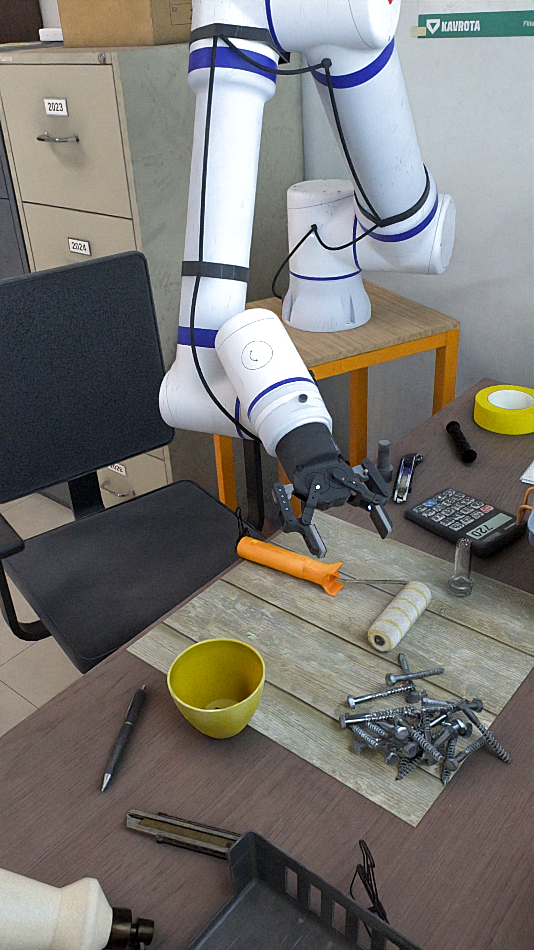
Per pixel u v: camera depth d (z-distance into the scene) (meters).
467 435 1.384
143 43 1.837
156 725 0.865
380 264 1.650
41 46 2.134
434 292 2.146
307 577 1.043
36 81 1.863
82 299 1.583
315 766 0.808
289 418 1.009
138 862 0.728
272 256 2.243
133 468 2.293
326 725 0.851
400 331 1.722
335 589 1.041
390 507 1.204
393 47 1.170
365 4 1.033
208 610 1.022
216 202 1.157
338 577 1.031
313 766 0.808
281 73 1.105
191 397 1.210
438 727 0.841
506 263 1.983
